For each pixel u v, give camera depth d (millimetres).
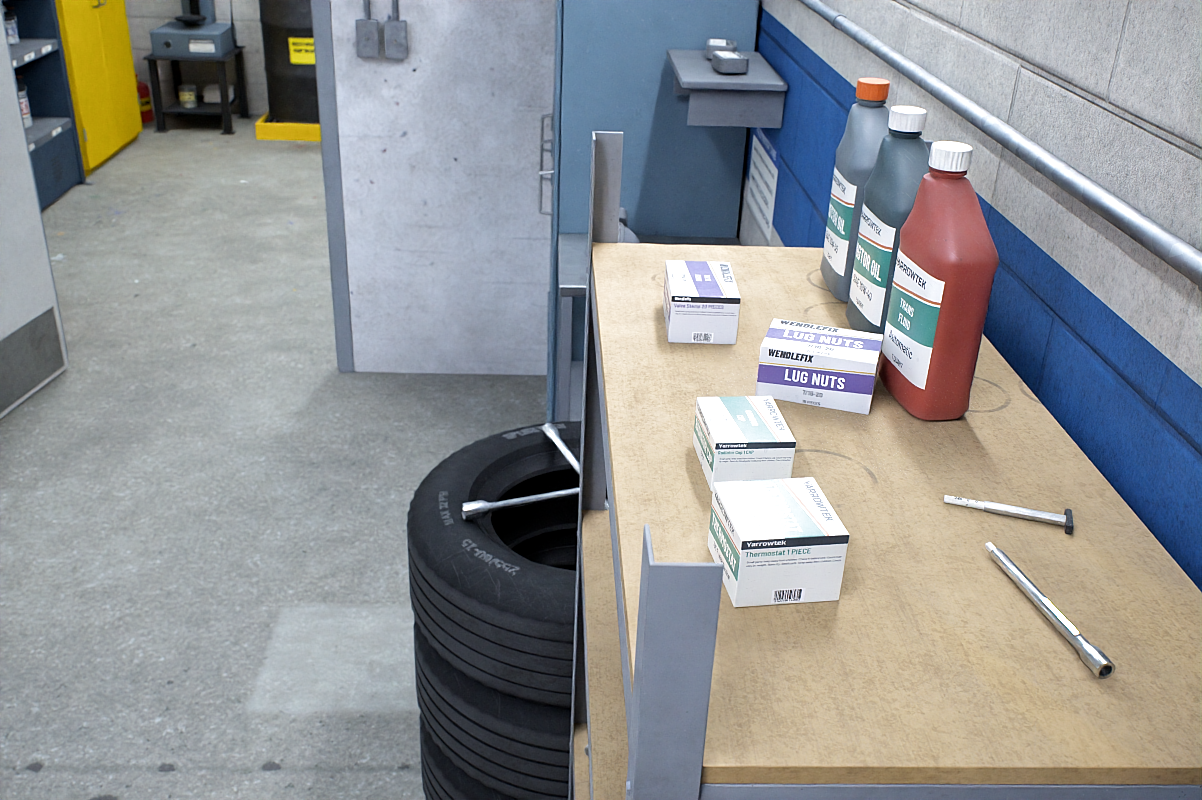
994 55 1252
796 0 2256
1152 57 925
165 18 7383
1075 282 1052
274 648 2774
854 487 914
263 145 6965
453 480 2130
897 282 1033
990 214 1256
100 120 6329
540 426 2337
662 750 625
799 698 689
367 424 3814
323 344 4378
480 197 3887
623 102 2684
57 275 4923
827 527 760
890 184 1091
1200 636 757
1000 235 1227
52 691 2613
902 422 1019
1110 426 983
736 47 2490
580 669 1744
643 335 1173
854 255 1241
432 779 2207
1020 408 1053
